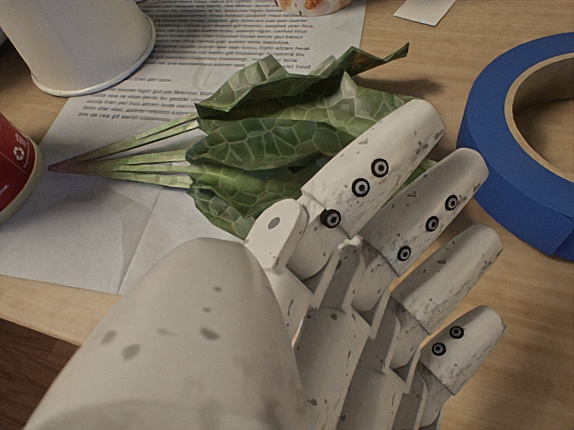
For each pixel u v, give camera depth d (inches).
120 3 9.25
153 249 7.23
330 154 6.08
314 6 9.88
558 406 5.21
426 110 2.90
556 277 6.06
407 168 2.95
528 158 5.93
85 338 6.56
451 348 3.93
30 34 8.57
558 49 7.08
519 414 5.22
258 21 10.38
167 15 11.09
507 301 5.97
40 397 37.28
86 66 9.29
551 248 5.90
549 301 5.89
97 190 8.14
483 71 7.10
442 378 3.85
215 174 6.95
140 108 9.25
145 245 7.30
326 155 6.21
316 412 2.71
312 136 6.28
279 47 9.72
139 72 9.95
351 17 9.94
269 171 6.72
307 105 7.35
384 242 3.27
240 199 6.74
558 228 5.54
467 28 9.21
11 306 7.05
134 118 9.10
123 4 9.35
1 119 7.84
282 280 2.58
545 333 5.68
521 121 7.64
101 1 8.77
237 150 6.81
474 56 8.71
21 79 10.51
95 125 9.15
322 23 9.98
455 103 8.10
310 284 2.89
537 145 7.32
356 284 3.17
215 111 7.30
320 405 2.74
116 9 9.15
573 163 7.03
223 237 7.17
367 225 3.46
